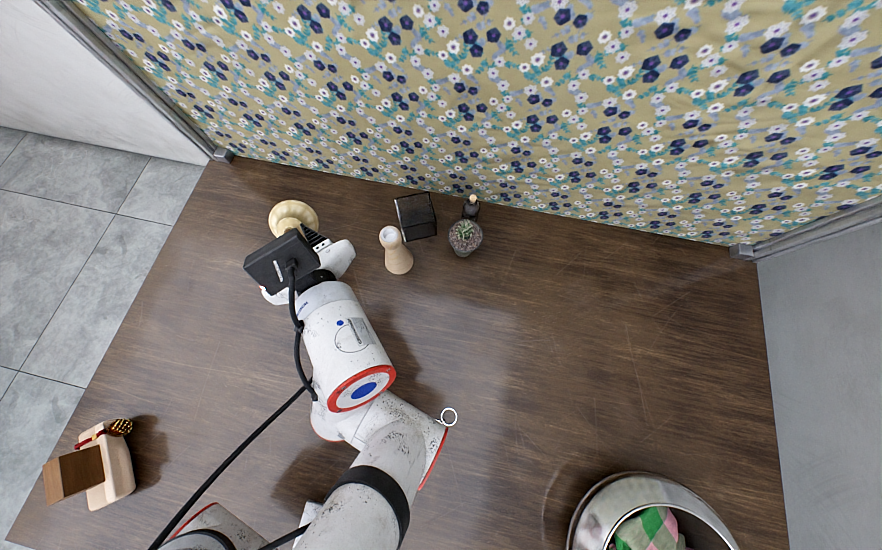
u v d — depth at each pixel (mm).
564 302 678
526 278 696
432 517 555
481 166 636
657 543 470
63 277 1489
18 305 1447
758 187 529
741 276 693
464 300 681
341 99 546
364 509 255
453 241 644
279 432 601
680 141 476
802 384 625
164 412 614
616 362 637
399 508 276
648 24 343
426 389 624
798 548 577
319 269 417
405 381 629
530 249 718
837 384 571
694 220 652
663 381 625
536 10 354
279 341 657
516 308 675
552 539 543
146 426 607
